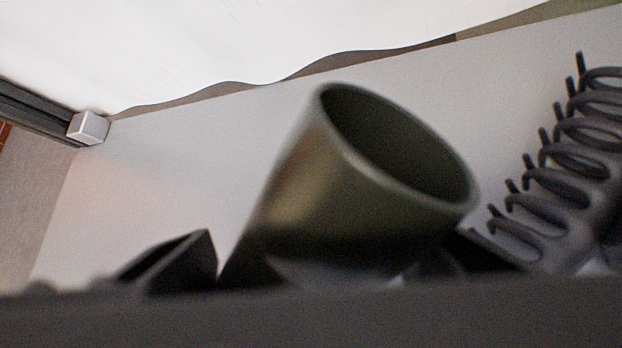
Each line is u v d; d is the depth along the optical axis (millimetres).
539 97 161
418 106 192
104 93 338
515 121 163
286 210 62
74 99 349
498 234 151
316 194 56
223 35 216
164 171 292
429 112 187
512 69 172
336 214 55
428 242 58
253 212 79
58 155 2288
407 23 192
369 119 83
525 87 166
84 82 321
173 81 295
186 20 209
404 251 58
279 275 77
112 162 341
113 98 346
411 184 83
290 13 206
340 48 232
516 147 159
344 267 61
